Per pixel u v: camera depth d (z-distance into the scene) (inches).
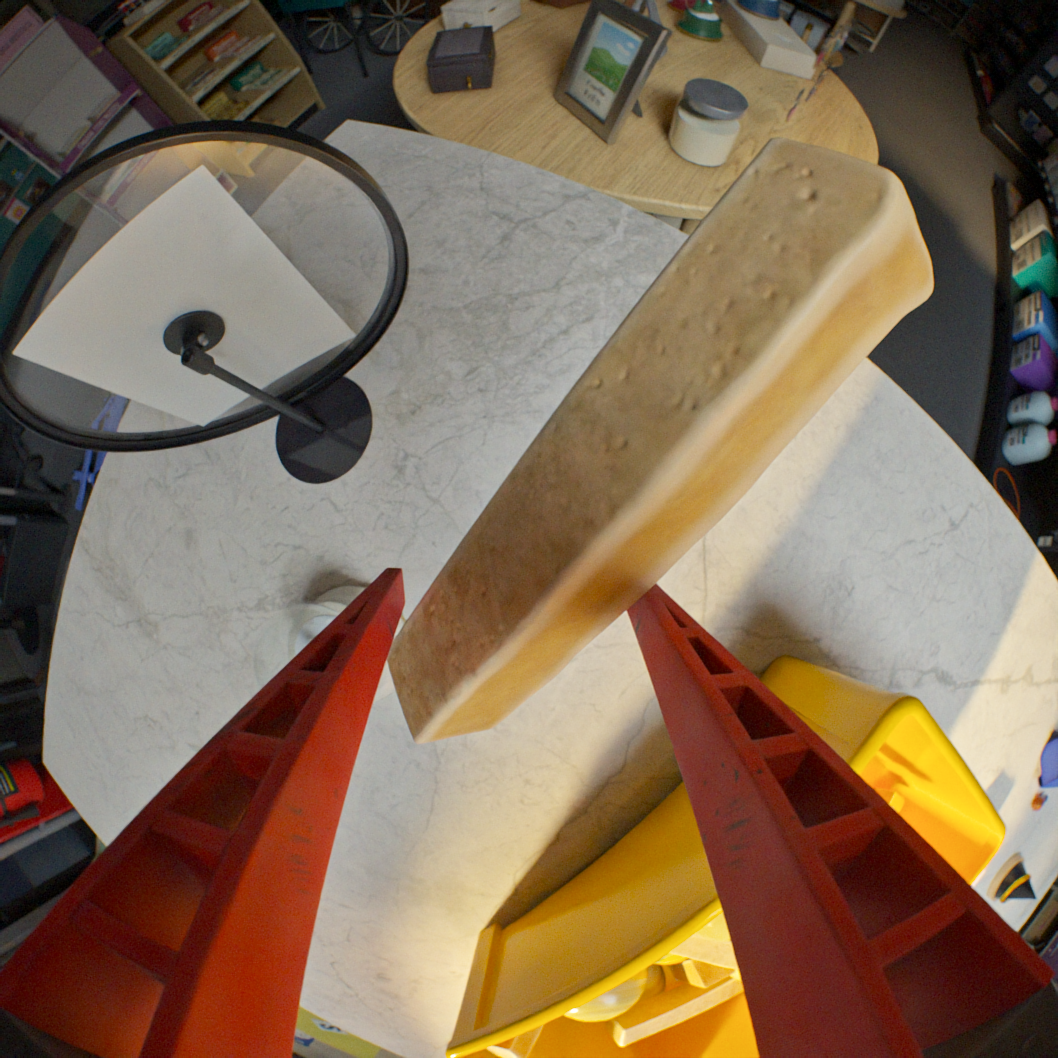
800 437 13.19
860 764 6.82
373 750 13.24
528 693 4.43
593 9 11.88
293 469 13.64
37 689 49.42
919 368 46.20
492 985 9.47
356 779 13.21
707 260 2.11
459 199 14.05
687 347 2.23
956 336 46.10
